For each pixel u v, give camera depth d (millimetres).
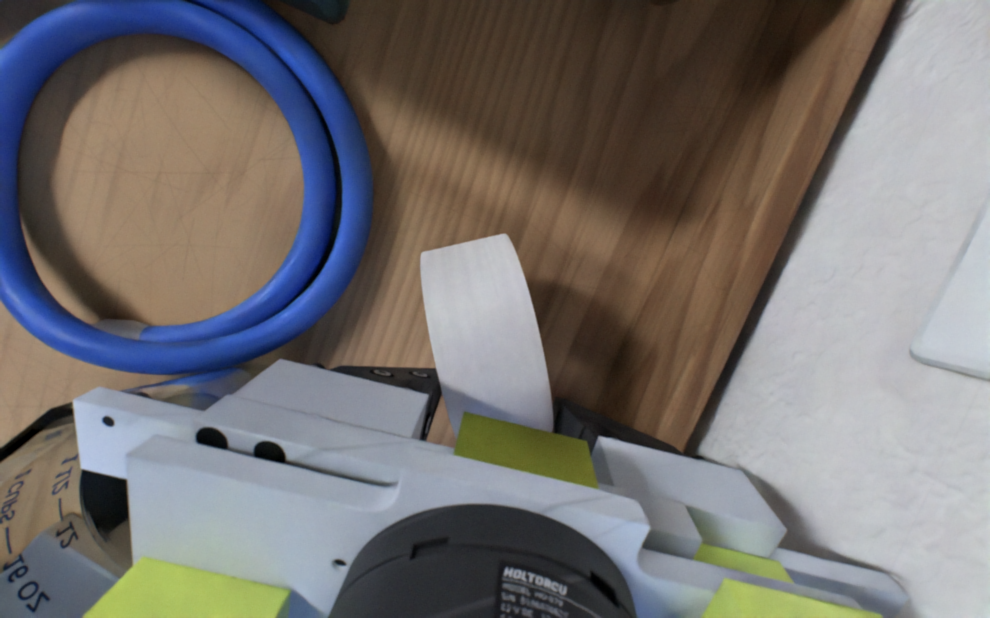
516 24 215
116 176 208
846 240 161
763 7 224
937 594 100
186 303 220
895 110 161
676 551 83
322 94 197
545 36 217
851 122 180
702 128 231
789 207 169
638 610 74
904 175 148
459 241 228
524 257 232
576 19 217
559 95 221
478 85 217
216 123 209
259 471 72
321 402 95
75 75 201
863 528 120
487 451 76
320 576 76
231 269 220
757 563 92
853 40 161
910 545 108
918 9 168
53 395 221
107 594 70
